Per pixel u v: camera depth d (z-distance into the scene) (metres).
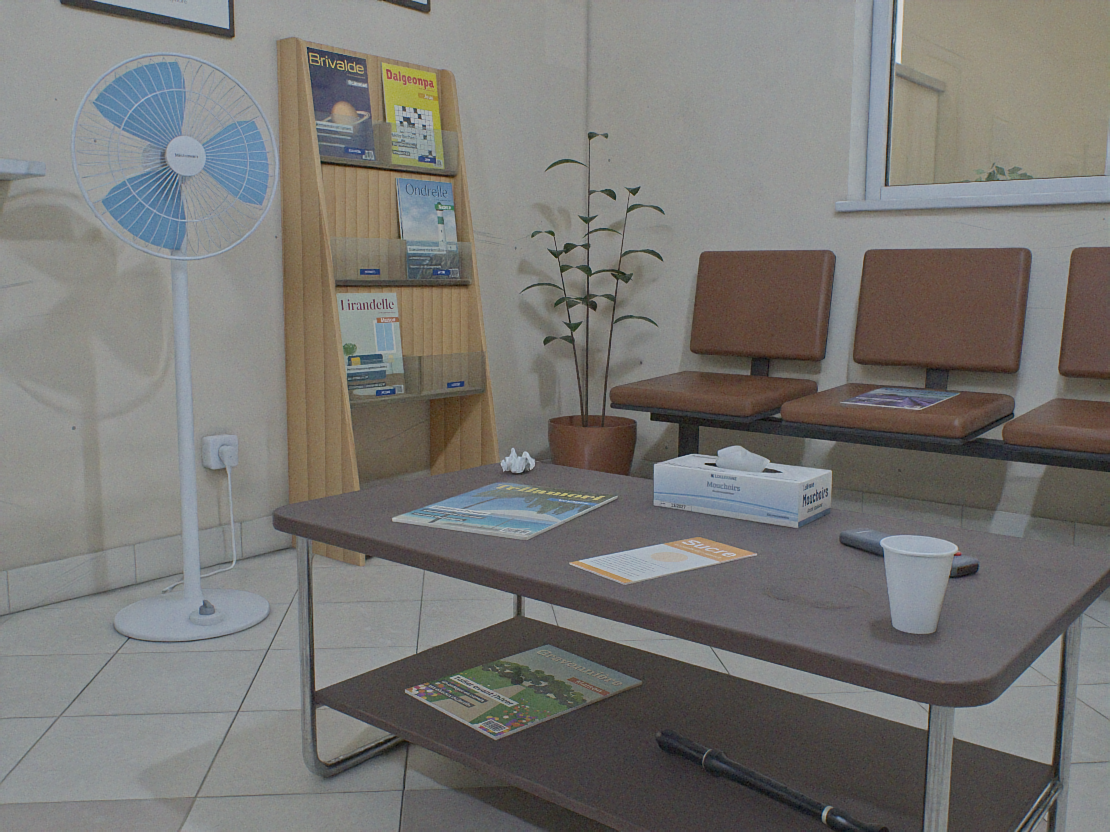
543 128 3.543
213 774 1.569
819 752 1.334
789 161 3.235
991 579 1.156
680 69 3.452
